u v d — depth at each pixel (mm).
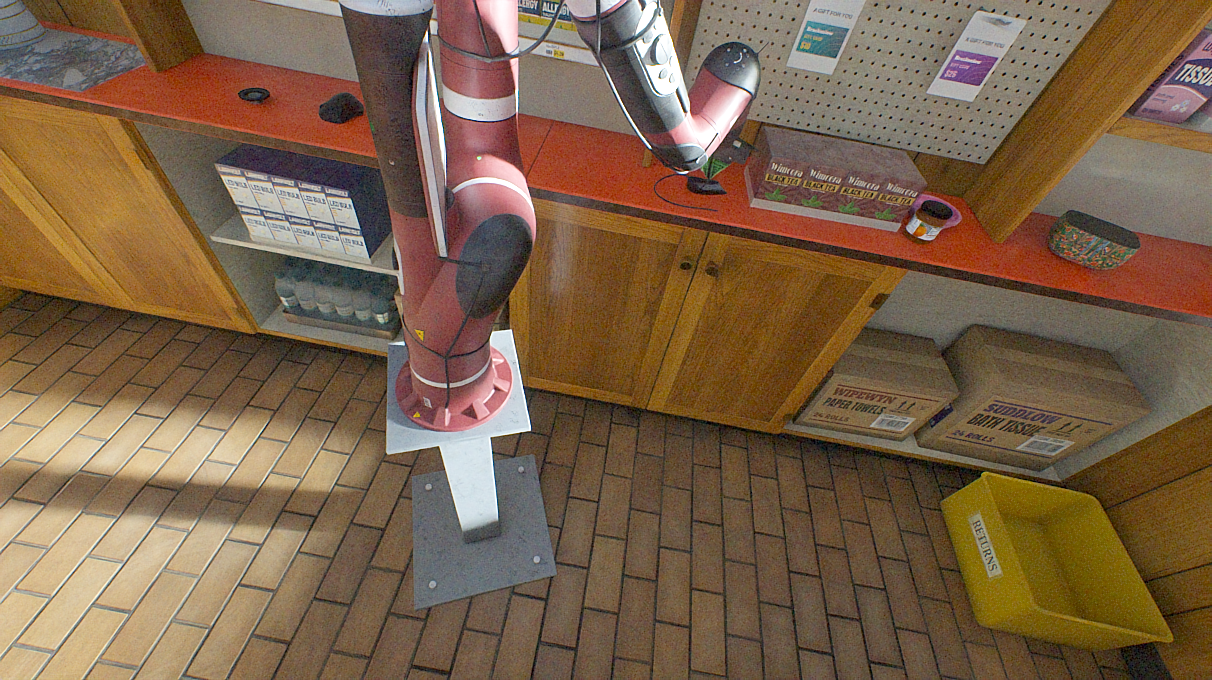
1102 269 1075
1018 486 1531
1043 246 1148
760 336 1316
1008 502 1608
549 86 1197
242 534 1327
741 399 1537
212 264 1417
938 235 1119
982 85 981
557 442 1640
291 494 1415
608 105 1211
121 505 1337
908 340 1586
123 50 1207
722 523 1525
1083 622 1244
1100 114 923
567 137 1205
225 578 1254
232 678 1123
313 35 1186
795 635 1337
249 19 1180
